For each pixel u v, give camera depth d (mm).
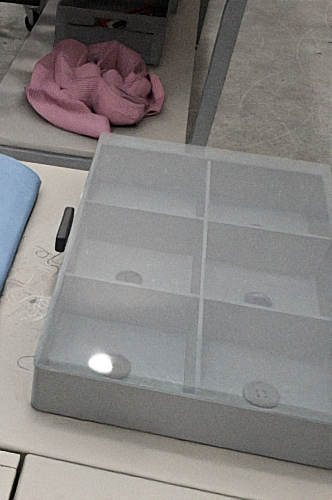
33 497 344
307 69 2664
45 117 1741
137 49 2010
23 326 433
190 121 2315
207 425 357
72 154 1676
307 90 2525
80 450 366
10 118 1765
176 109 1834
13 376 402
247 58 2722
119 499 345
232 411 345
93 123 1675
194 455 366
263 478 357
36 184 532
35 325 434
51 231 508
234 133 2264
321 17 3091
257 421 346
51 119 1733
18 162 531
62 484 350
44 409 380
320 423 336
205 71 2617
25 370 406
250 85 2540
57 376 357
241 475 358
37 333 429
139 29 1968
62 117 1712
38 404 378
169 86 1937
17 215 499
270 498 348
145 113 1784
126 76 1876
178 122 1781
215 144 2206
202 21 2676
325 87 2550
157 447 369
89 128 1680
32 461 359
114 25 2205
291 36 2910
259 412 341
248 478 356
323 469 362
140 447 368
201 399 344
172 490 349
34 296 455
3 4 3071
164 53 2107
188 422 359
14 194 507
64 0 2046
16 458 357
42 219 519
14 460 356
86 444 369
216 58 1415
